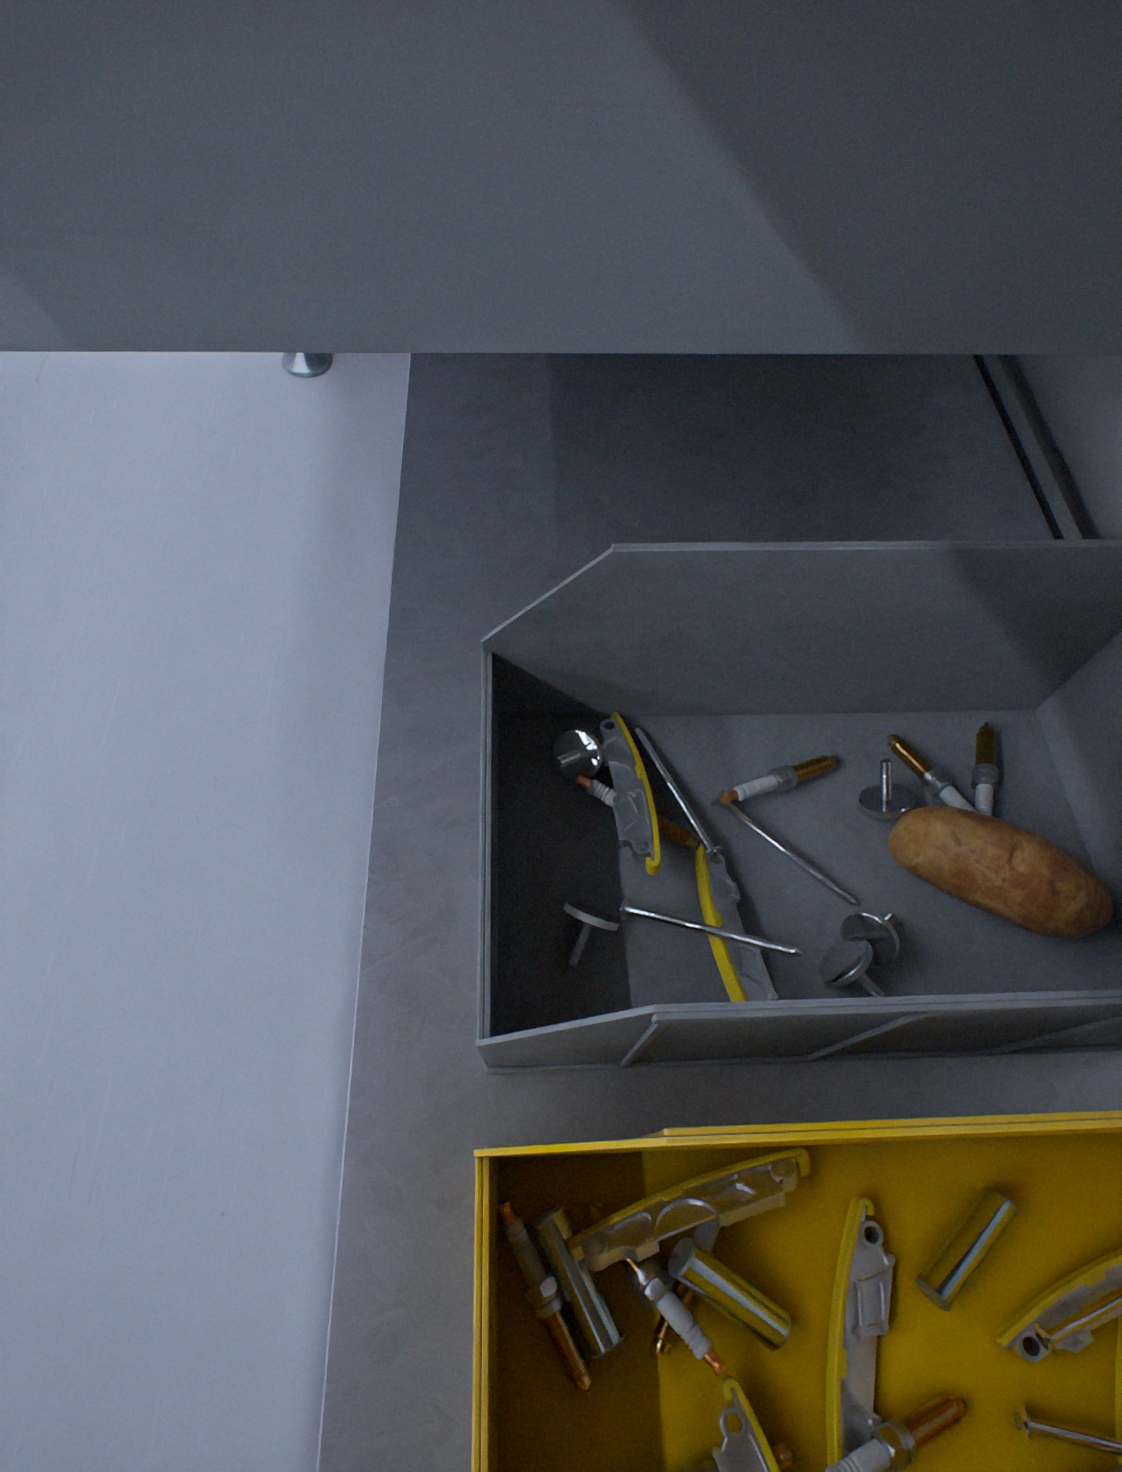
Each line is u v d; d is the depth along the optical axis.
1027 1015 0.290
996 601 0.388
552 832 0.439
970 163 0.339
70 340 0.396
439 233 0.357
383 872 0.429
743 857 0.435
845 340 0.411
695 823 0.427
